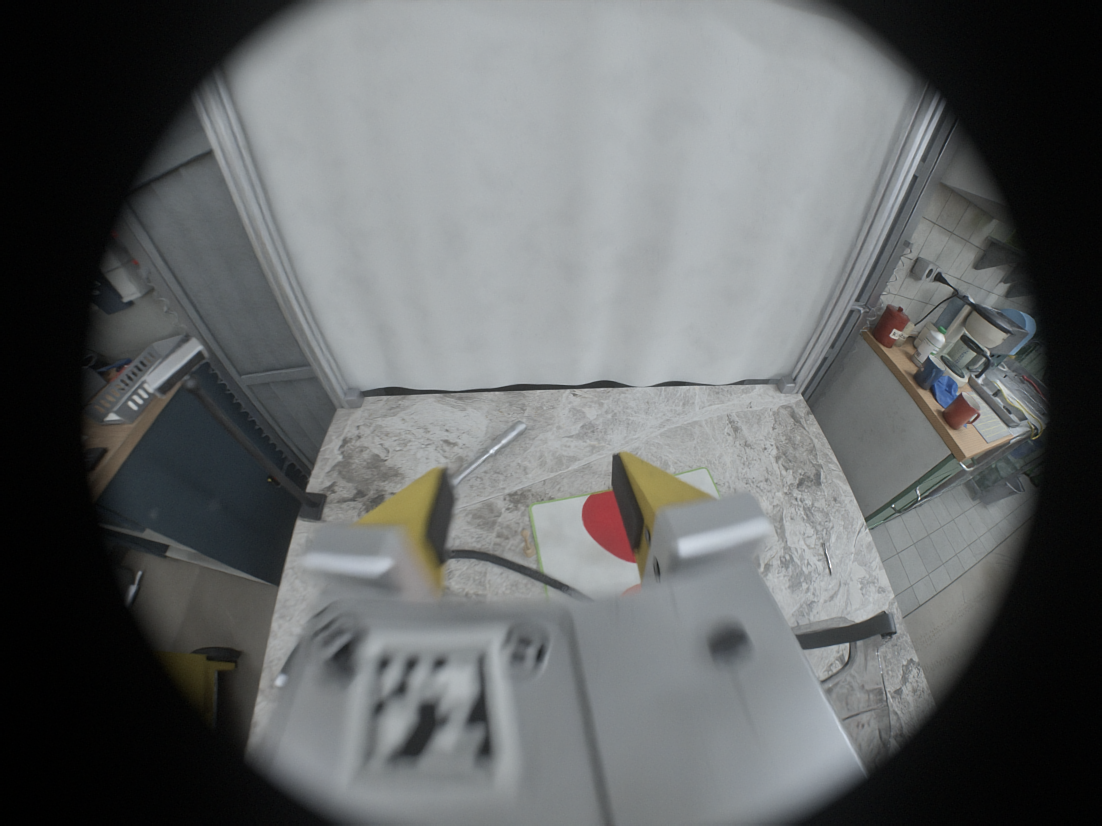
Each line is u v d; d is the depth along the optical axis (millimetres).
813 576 467
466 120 360
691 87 326
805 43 243
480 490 610
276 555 968
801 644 333
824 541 513
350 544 52
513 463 654
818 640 319
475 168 424
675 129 383
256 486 936
